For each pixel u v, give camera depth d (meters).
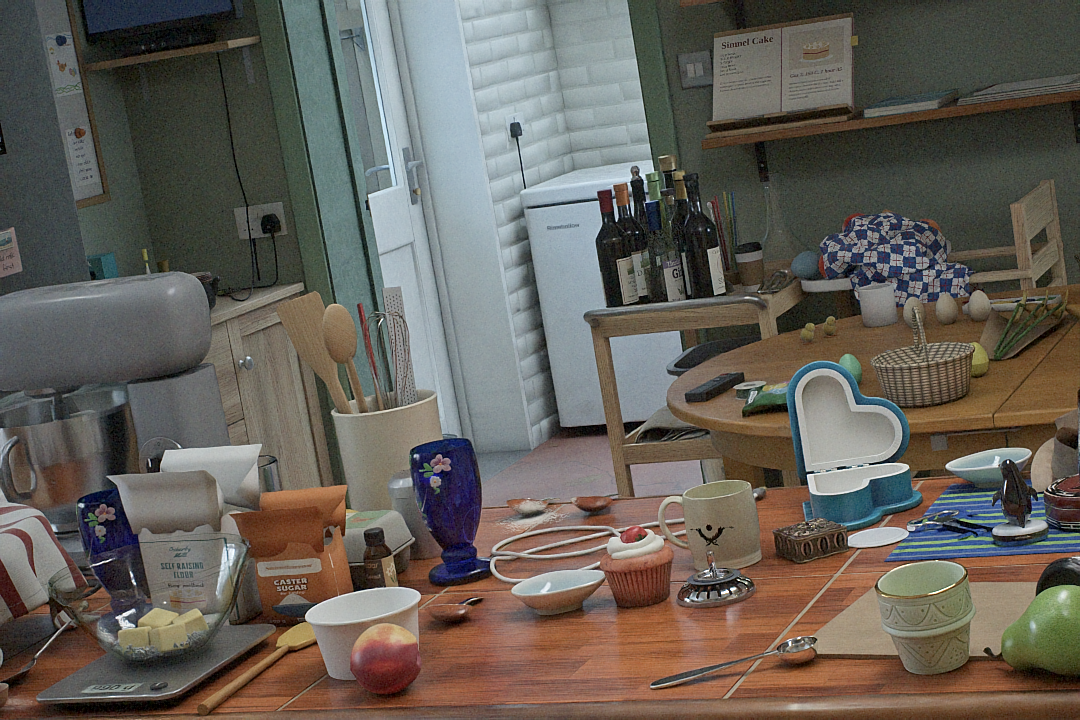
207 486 2.504
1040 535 2.335
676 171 5.260
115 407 2.942
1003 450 2.630
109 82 6.205
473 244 7.658
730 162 5.642
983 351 3.990
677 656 2.163
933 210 5.476
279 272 6.191
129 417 2.965
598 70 8.158
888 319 4.653
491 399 7.756
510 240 7.726
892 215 5.190
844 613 2.195
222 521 2.516
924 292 5.009
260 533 2.484
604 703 2.062
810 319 5.650
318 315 2.826
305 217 6.108
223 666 2.361
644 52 5.654
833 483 2.611
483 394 7.764
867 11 5.434
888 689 1.972
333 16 6.263
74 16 6.060
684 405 4.186
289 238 6.157
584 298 7.692
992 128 5.381
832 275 5.053
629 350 7.671
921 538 2.424
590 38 8.144
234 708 2.234
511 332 7.679
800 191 5.590
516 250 7.763
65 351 2.903
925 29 5.391
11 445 2.895
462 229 7.662
